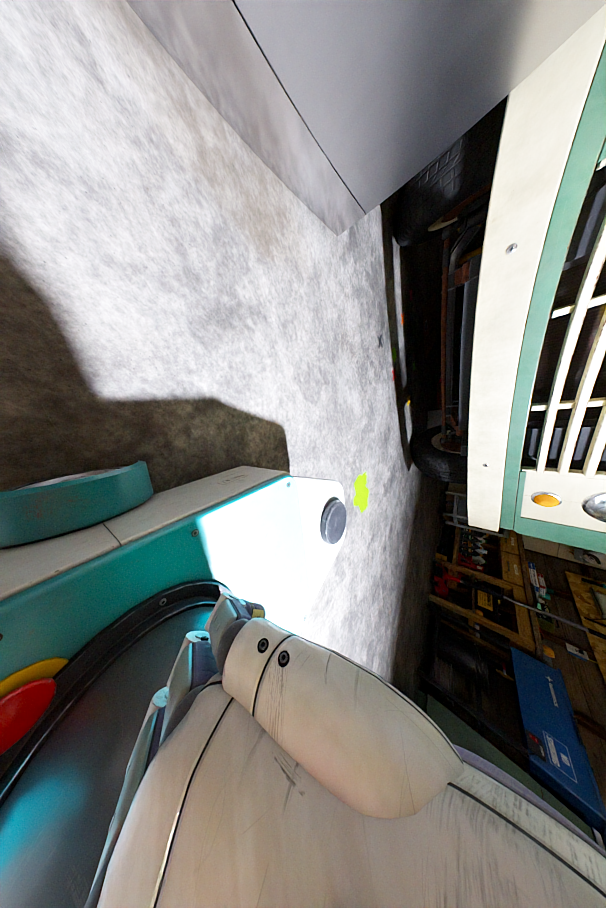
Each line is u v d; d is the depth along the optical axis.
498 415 0.939
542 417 1.036
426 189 1.049
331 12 0.430
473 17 0.478
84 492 0.252
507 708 2.486
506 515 1.228
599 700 2.454
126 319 0.380
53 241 0.328
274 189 0.618
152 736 0.089
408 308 1.649
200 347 0.472
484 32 0.497
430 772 0.051
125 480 0.284
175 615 0.228
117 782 0.141
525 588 2.639
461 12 0.468
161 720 0.094
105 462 0.364
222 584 0.289
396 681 1.731
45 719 0.181
